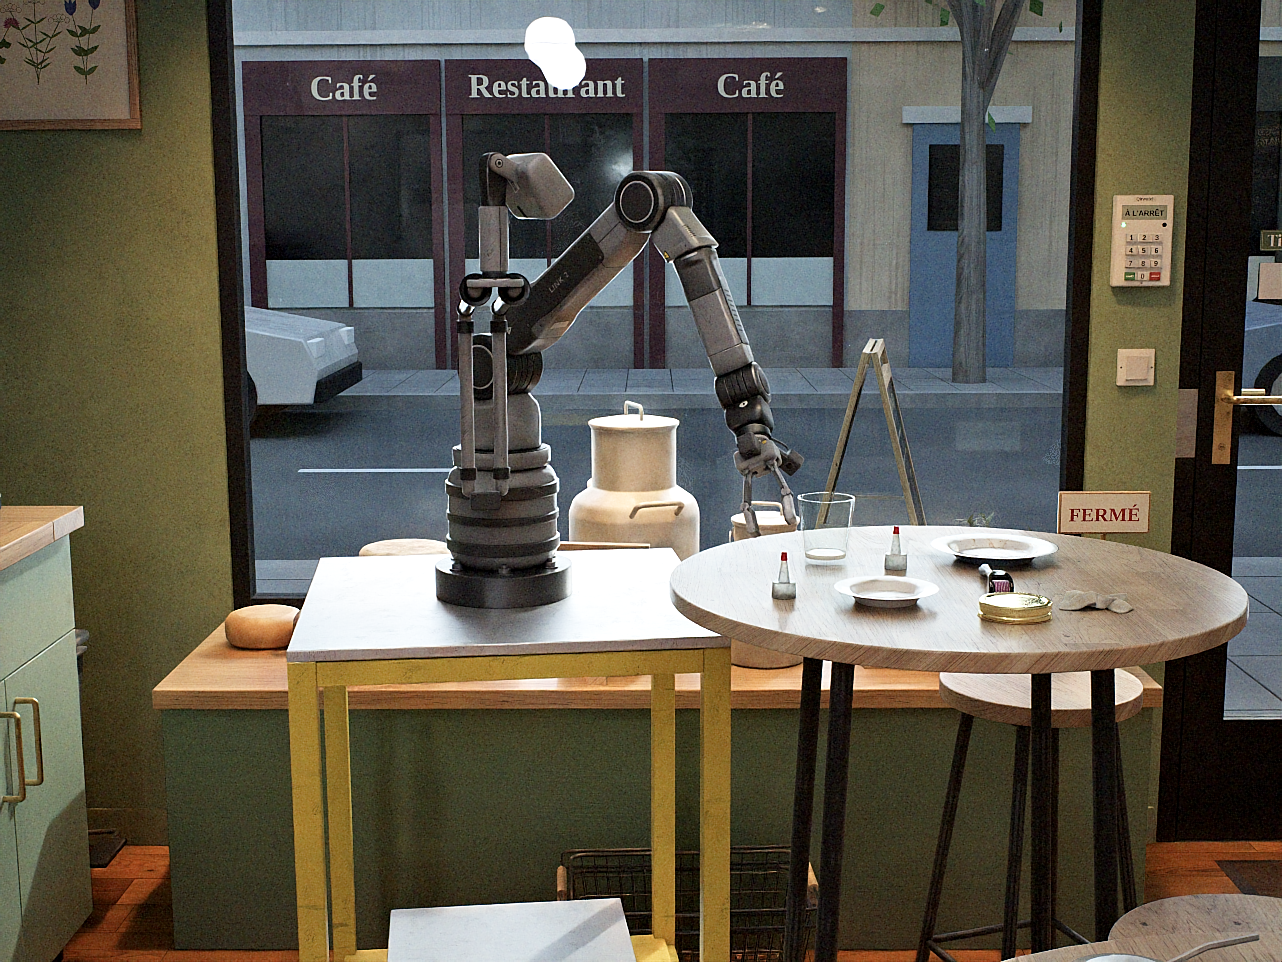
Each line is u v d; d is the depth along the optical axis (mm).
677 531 3393
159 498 3701
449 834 3235
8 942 2795
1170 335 3624
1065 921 3254
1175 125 3551
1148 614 1888
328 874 3251
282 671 3298
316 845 2158
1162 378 3640
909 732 3194
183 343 3645
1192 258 3597
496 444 2158
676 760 3207
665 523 3372
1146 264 3571
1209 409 3650
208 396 3663
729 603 1953
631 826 3229
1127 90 3540
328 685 2128
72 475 3695
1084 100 3564
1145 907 1753
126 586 3735
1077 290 3630
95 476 3695
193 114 3564
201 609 3742
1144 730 3190
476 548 2343
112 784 3811
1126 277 3576
